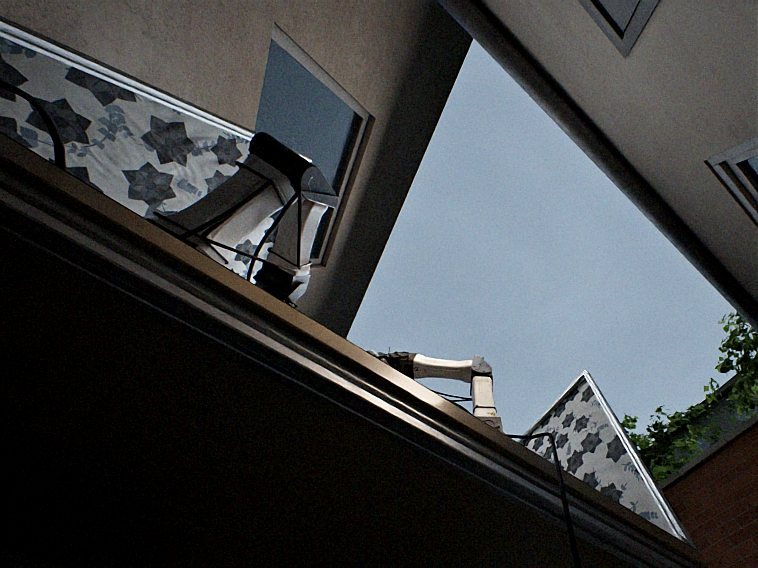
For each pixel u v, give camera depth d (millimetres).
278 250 577
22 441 354
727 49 844
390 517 423
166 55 788
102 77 446
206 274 255
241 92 996
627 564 481
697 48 901
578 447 1006
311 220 574
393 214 2592
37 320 277
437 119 2331
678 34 905
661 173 1603
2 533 450
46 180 222
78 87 447
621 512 428
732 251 1781
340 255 2179
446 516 421
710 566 1871
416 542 454
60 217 221
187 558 482
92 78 452
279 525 435
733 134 1073
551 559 475
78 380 310
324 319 2545
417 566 489
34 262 250
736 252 1759
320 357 282
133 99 505
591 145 1698
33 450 362
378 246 2690
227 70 927
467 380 810
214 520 430
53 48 395
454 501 404
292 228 560
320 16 1087
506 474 332
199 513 422
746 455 2047
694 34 872
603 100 1420
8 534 452
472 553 468
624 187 1813
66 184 232
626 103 1326
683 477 2368
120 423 339
